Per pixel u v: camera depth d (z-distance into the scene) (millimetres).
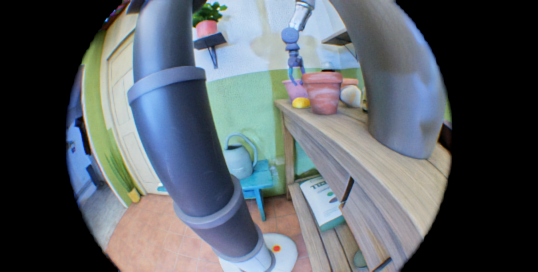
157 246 540
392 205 57
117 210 738
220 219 146
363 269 183
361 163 116
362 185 112
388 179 77
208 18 448
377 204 80
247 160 748
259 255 244
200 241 695
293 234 713
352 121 244
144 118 88
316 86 288
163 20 64
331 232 487
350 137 177
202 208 141
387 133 118
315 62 700
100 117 628
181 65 103
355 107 370
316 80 274
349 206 167
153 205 1016
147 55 73
